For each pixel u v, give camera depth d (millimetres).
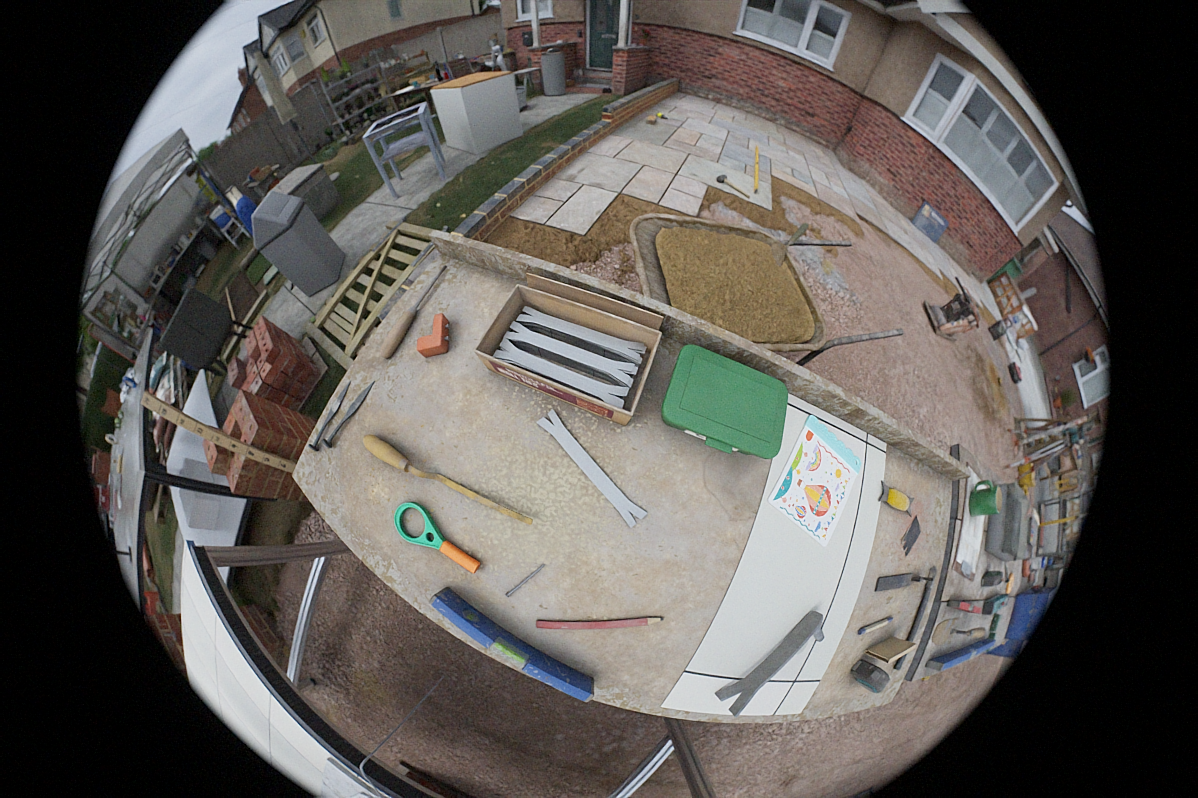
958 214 1649
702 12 2124
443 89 1747
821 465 355
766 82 2802
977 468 310
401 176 2254
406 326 450
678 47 2896
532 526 333
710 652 244
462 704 585
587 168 2017
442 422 391
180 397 903
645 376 352
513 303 423
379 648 665
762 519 329
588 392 377
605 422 397
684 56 3017
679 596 290
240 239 2279
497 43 3426
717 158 2251
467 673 679
